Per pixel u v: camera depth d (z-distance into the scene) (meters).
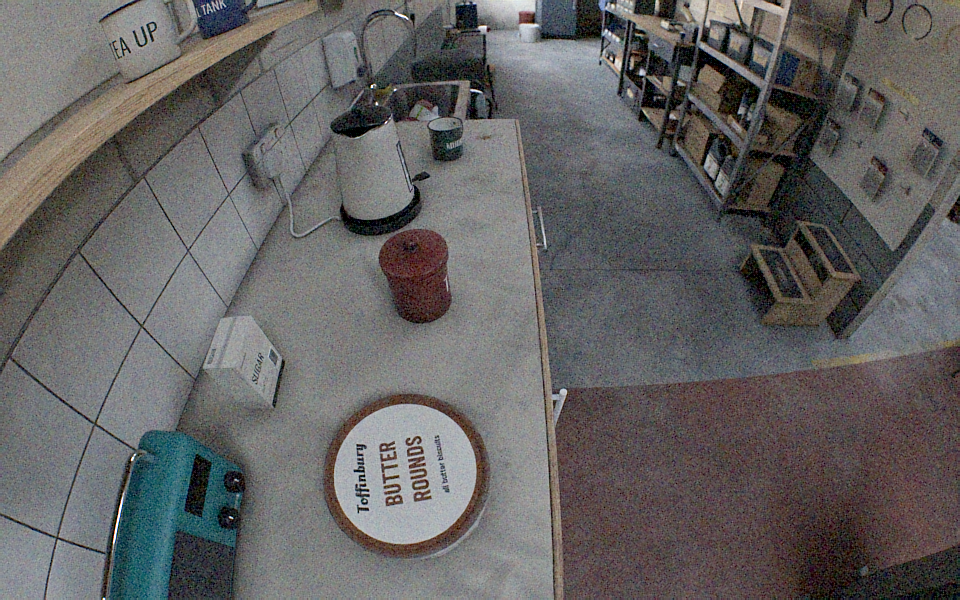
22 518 0.178
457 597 0.350
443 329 0.596
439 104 1.497
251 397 0.478
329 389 0.531
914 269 1.849
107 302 0.359
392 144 0.667
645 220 2.179
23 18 0.152
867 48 1.009
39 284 0.255
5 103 0.170
